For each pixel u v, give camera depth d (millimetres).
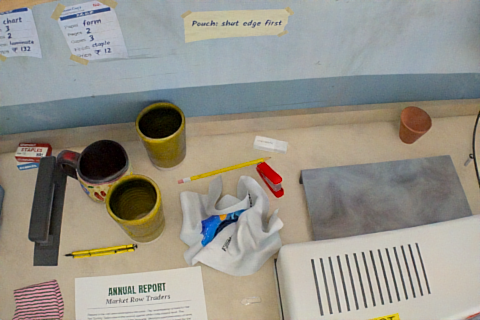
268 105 771
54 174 695
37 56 600
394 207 667
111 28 587
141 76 677
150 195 649
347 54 680
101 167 723
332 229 647
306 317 493
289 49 660
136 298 612
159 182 737
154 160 719
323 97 766
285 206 708
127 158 651
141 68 662
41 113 721
